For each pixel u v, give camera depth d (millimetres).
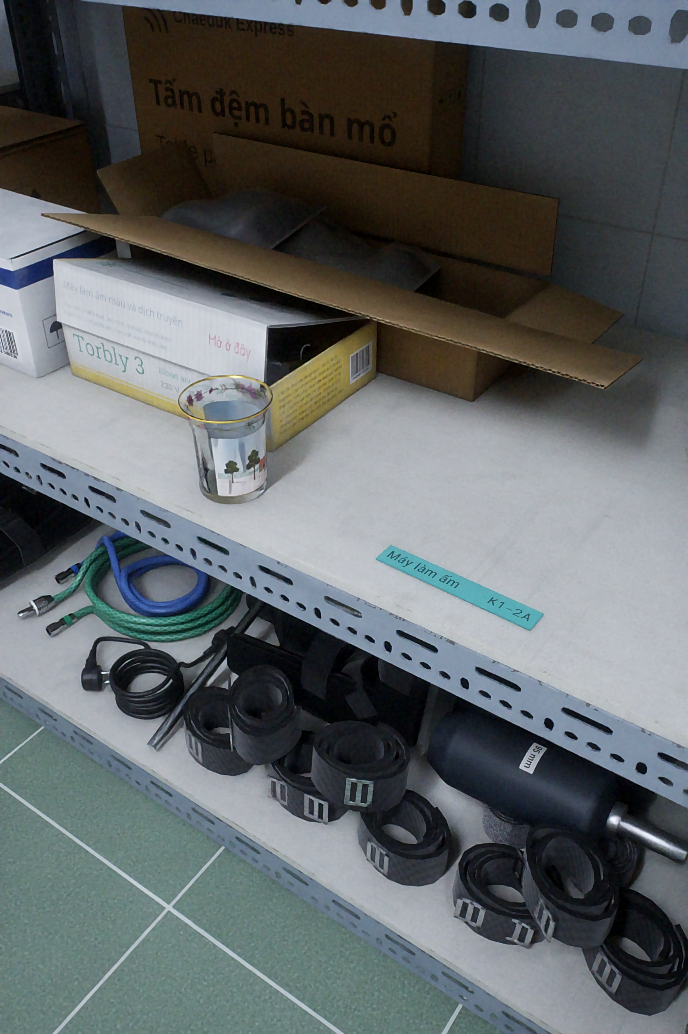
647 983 938
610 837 1023
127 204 1232
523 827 1098
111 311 986
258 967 1237
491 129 1207
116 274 985
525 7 472
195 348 935
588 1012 970
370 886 1088
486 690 754
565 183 1185
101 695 1332
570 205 1196
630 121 1102
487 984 995
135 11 1273
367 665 1288
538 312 1031
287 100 1200
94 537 1626
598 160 1146
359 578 793
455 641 746
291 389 939
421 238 1171
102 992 1214
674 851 990
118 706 1300
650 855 1115
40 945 1266
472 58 1175
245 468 860
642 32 1047
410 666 796
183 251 957
